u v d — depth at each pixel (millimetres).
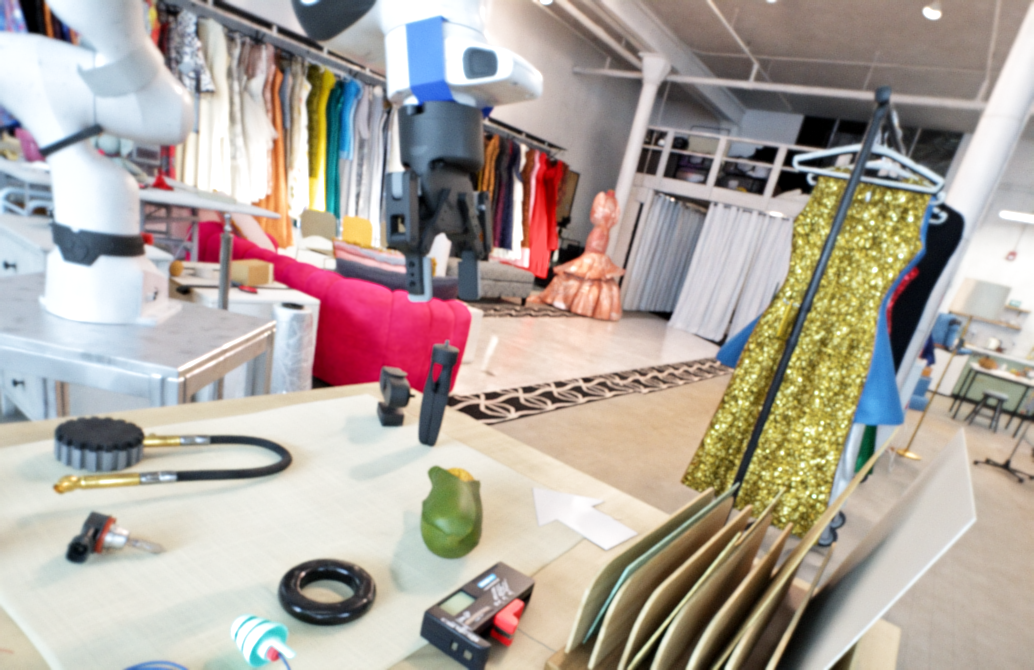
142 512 513
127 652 374
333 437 747
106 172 881
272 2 5970
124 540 451
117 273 935
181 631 401
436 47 461
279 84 5906
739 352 2511
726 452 2376
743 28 7830
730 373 7211
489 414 3741
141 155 3241
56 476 533
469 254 583
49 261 937
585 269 8843
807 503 2199
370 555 533
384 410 818
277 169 6108
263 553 500
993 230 9811
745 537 522
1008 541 3754
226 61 5468
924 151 10157
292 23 6196
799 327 1806
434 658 433
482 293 7567
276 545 514
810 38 7612
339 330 3248
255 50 5746
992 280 9921
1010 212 8835
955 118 9231
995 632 2574
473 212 554
